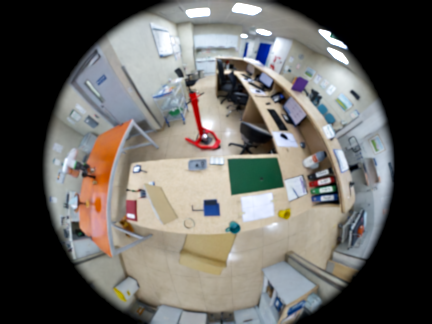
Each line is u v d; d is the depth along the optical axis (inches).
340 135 40.23
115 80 19.05
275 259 38.74
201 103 87.17
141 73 28.24
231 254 42.40
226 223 23.97
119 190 52.84
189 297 24.59
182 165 29.78
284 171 29.71
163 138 70.25
